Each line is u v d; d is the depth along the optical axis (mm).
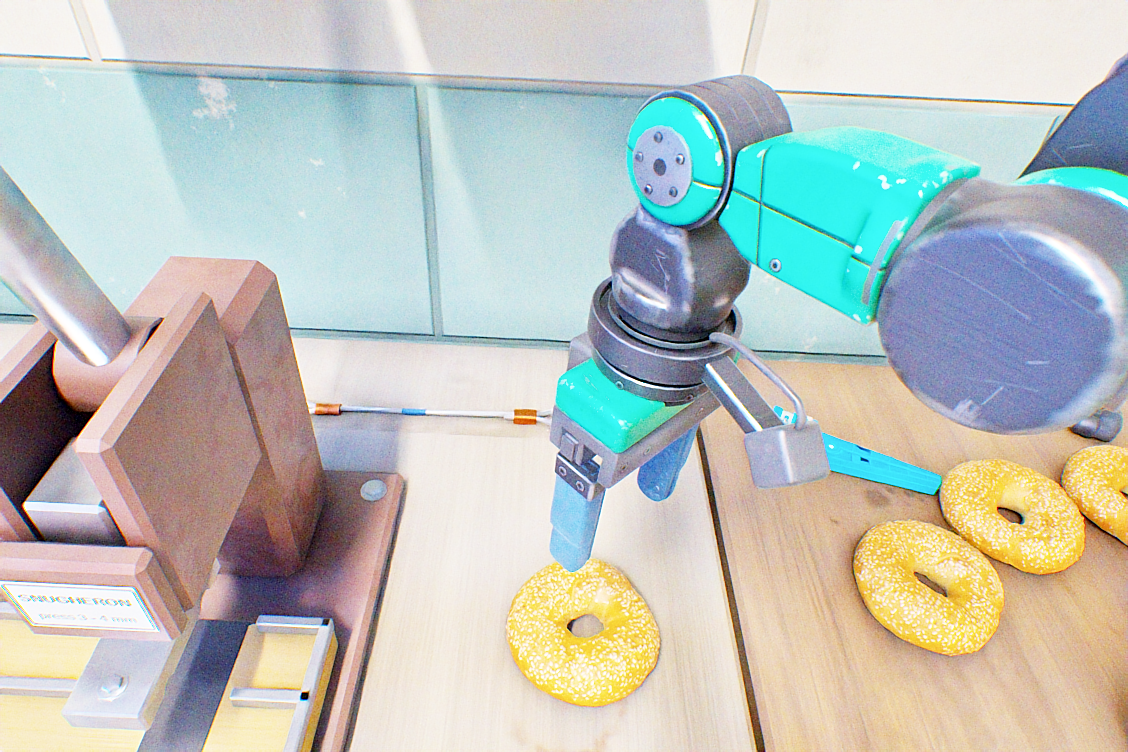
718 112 200
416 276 594
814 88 484
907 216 167
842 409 583
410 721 383
